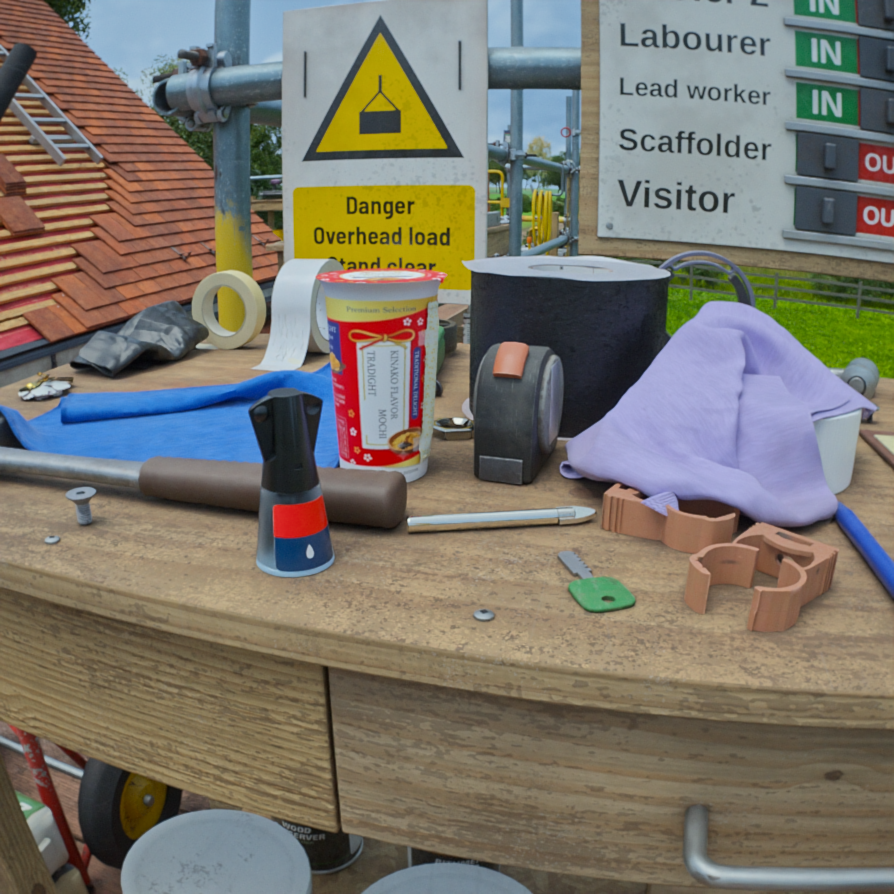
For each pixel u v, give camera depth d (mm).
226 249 998
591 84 751
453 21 780
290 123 862
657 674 263
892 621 284
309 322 722
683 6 696
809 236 726
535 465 439
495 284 512
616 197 776
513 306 505
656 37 714
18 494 414
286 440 322
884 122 667
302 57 835
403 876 646
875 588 311
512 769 308
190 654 339
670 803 293
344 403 426
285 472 324
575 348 497
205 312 794
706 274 29577
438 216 850
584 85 753
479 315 535
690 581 305
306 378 587
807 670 258
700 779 286
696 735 281
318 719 329
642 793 295
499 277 508
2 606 371
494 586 326
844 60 664
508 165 6383
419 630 293
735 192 741
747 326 466
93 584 323
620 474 384
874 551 326
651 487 369
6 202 3579
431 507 406
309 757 338
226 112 914
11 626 374
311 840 821
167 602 313
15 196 3674
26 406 594
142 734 367
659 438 415
